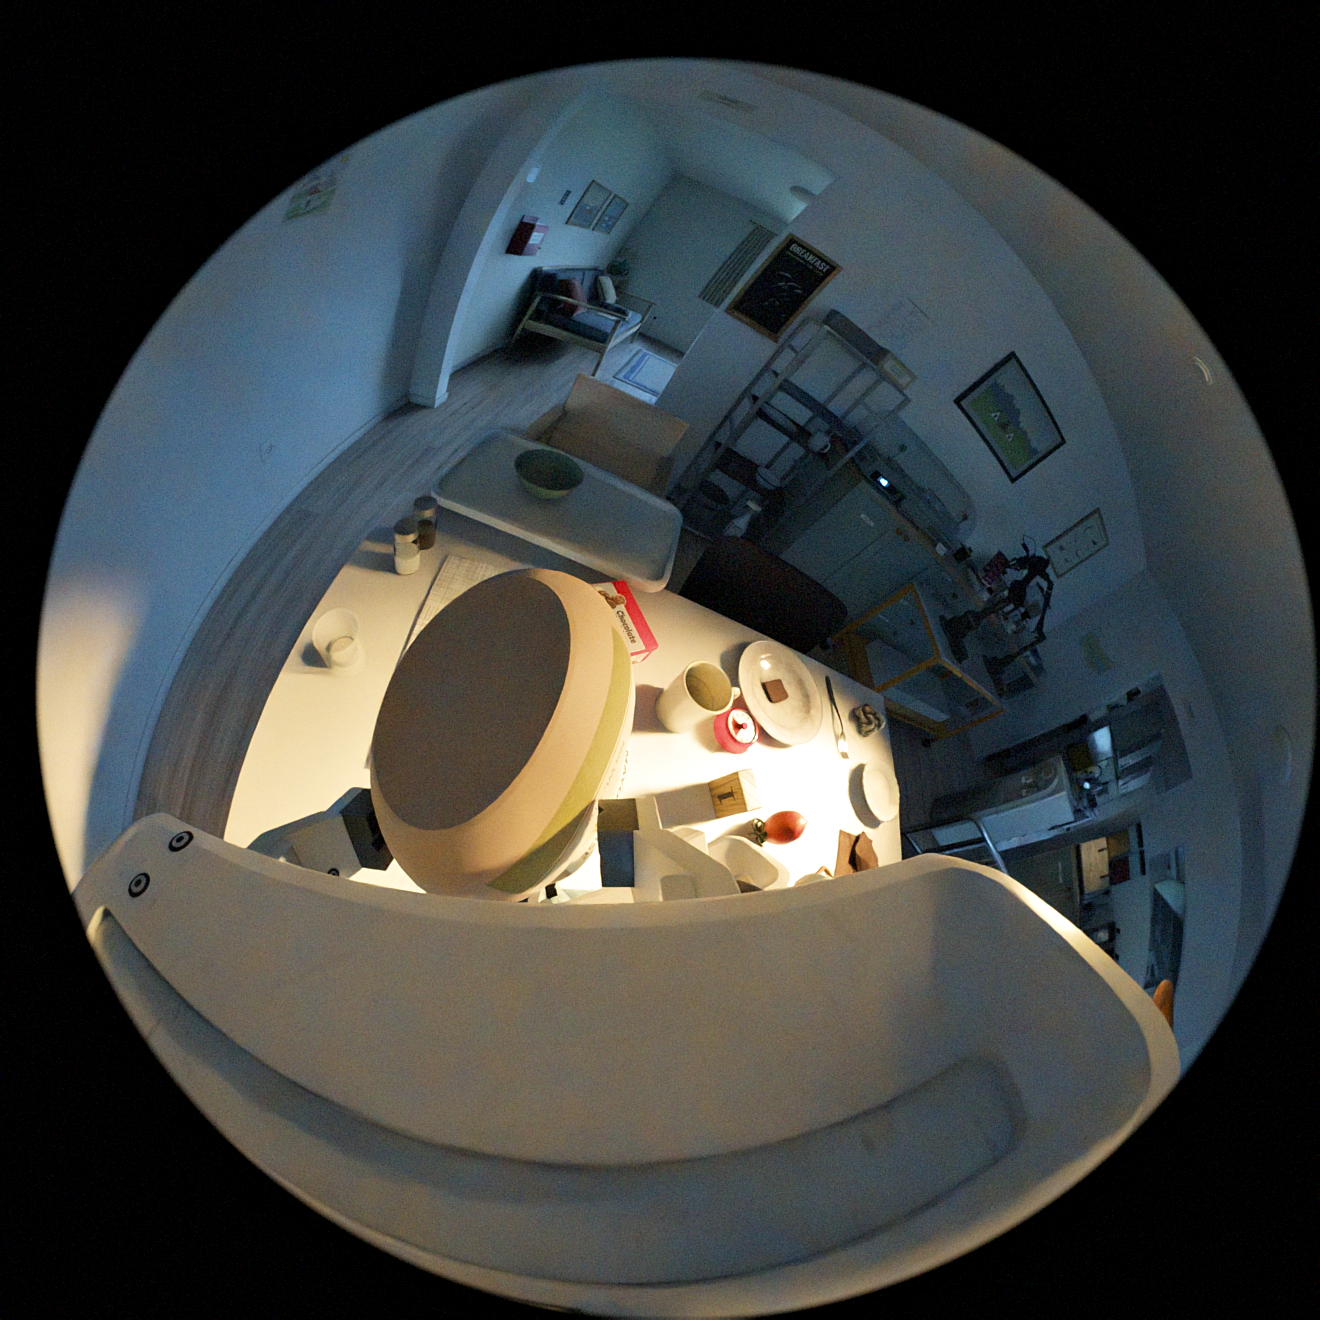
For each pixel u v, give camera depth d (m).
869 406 1.483
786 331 1.226
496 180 0.432
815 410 1.297
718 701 0.576
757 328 1.201
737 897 0.052
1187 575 0.850
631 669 0.112
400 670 0.073
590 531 0.628
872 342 0.998
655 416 0.785
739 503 2.161
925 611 1.625
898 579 1.862
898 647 2.364
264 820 0.258
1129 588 1.740
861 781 0.777
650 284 3.142
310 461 0.984
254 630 0.794
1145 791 3.795
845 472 1.520
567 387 2.248
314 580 0.978
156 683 0.438
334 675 0.370
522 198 0.742
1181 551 0.819
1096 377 0.699
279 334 0.363
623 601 0.583
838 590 1.997
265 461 0.694
